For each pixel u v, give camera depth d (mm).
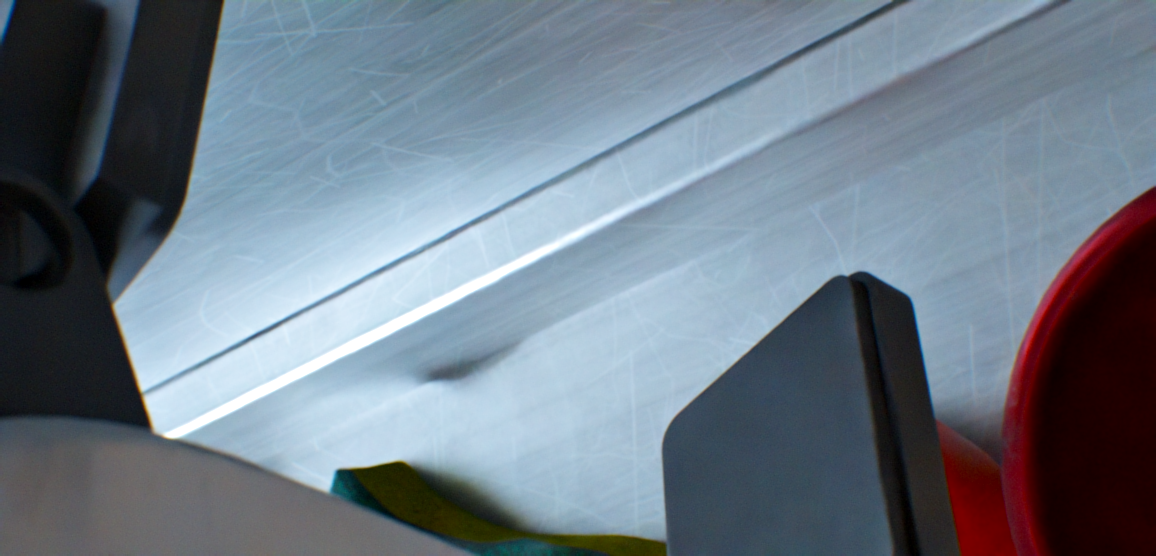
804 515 184
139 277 347
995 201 385
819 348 194
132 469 107
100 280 134
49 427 107
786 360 198
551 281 398
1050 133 378
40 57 153
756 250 417
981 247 387
